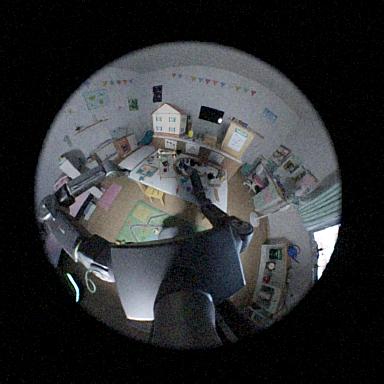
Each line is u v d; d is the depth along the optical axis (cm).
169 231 76.9
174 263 9.2
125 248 8.7
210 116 140.0
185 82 71.2
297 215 53.8
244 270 72.1
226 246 11.6
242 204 144.5
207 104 117.9
